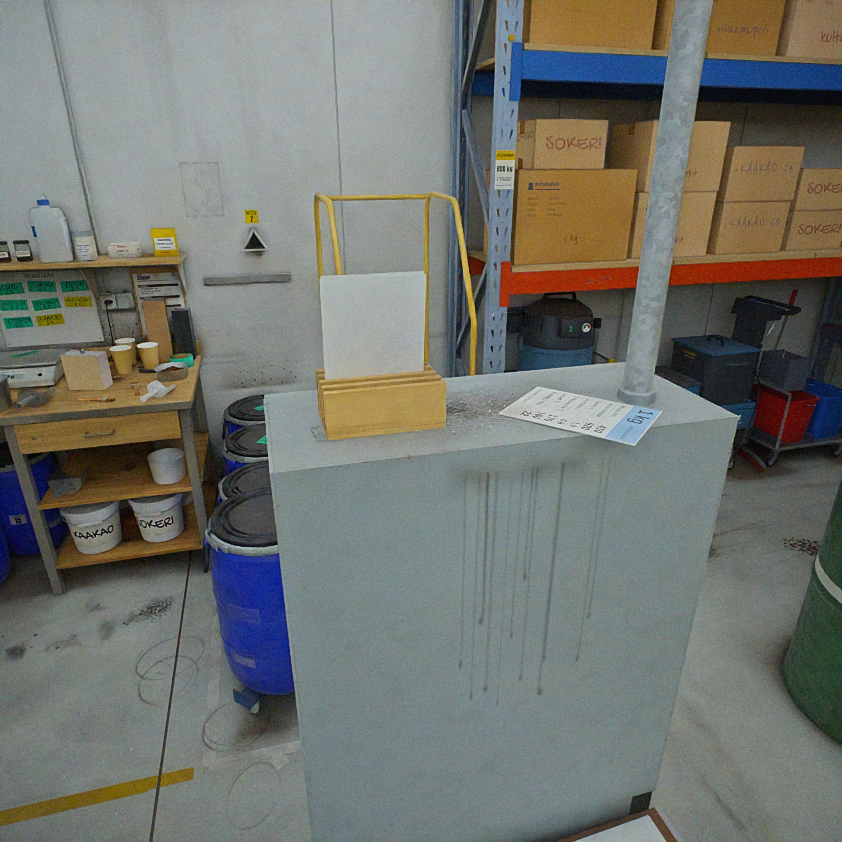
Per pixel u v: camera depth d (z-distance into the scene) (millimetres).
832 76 2716
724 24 2565
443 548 618
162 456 2730
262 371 3210
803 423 3729
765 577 2752
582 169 2634
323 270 3093
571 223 2715
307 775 692
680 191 602
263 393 3257
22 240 2580
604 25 2445
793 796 1795
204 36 2589
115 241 2797
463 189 3081
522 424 636
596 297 3564
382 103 2869
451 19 2811
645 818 868
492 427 629
